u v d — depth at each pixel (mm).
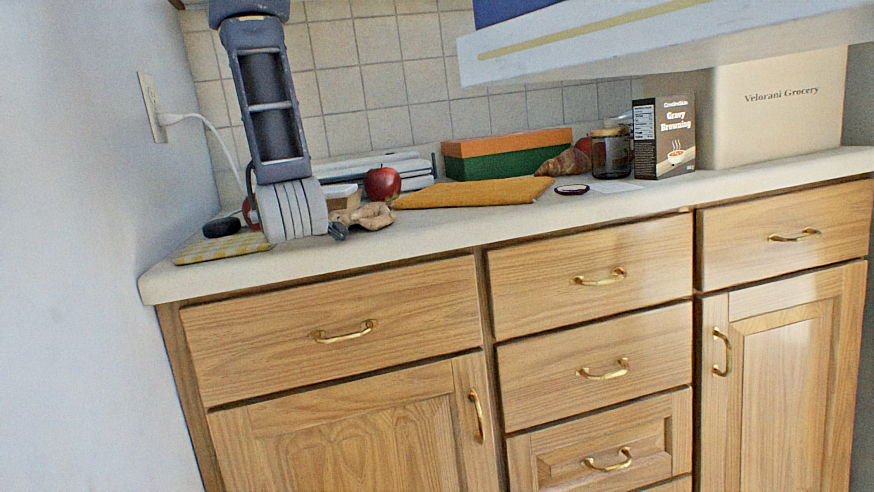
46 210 447
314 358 701
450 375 758
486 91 1305
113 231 578
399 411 759
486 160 1086
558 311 781
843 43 513
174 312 663
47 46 503
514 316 764
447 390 762
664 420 892
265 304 669
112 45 680
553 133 1101
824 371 963
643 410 864
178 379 682
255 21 524
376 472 764
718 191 792
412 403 762
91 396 467
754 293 871
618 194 758
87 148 549
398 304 714
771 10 247
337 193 854
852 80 951
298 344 691
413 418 763
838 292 920
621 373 792
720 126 842
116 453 494
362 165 1129
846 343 951
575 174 1014
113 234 576
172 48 1006
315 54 1187
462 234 701
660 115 809
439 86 1273
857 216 892
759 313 884
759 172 808
